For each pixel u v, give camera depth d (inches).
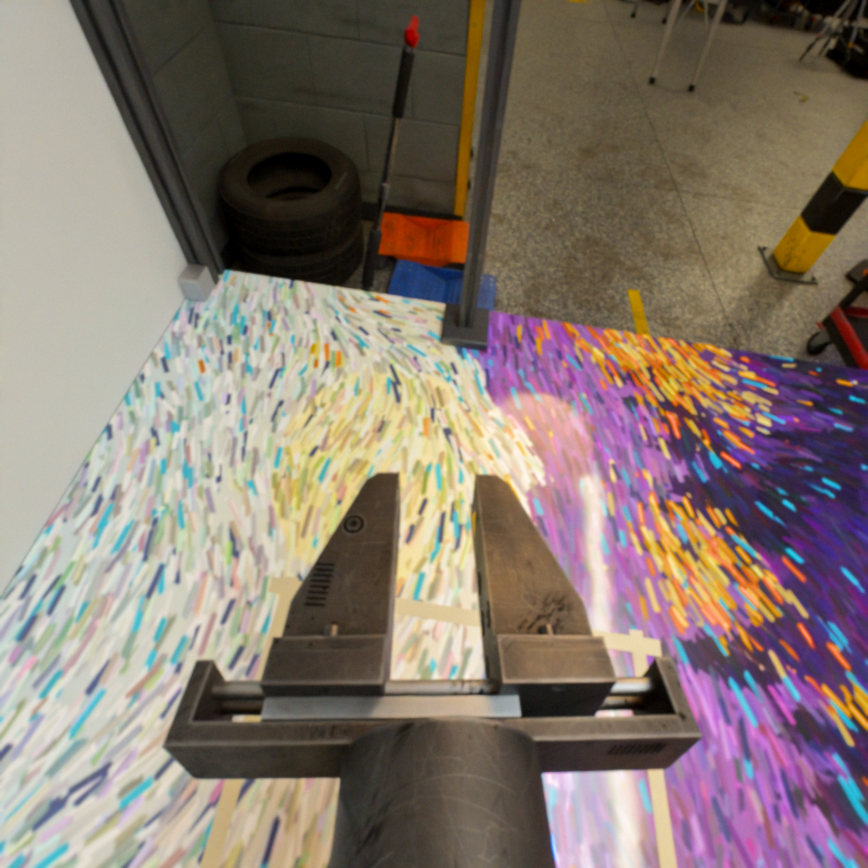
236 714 4.89
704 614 14.51
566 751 4.49
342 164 68.17
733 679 13.50
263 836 10.70
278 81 68.57
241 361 18.57
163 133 16.33
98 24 13.52
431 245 78.87
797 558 15.86
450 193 79.78
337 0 60.33
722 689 13.33
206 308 20.04
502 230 87.43
